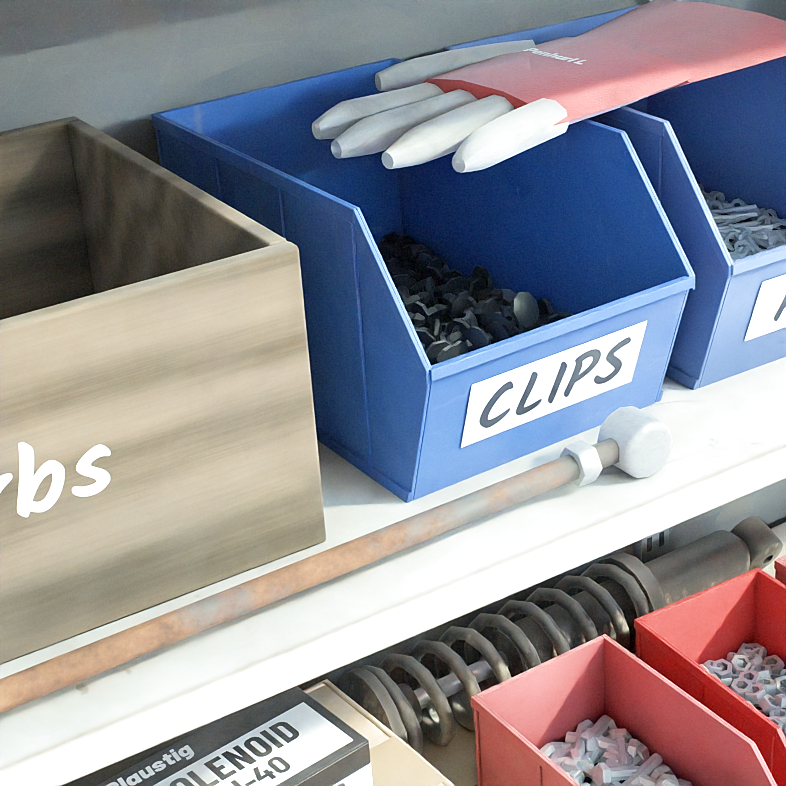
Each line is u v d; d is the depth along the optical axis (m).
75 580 0.586
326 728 0.802
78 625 0.594
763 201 0.884
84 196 0.763
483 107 0.698
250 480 0.613
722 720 0.887
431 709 1.030
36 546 0.571
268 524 0.626
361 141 0.688
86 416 0.563
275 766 0.777
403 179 0.872
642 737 0.961
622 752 0.949
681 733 0.923
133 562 0.597
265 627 0.594
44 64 0.767
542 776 0.877
